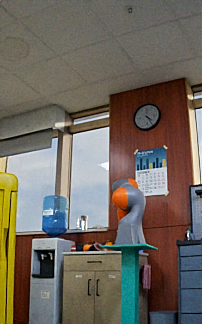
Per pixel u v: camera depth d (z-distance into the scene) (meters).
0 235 2.455
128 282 2.445
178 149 3.505
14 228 2.507
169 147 3.557
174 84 3.736
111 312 2.883
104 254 3.073
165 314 2.763
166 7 2.717
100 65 3.538
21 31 3.023
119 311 2.853
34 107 4.409
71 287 3.128
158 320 2.772
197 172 3.517
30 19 2.874
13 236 2.486
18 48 3.260
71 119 4.581
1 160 4.884
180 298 2.595
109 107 4.046
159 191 3.468
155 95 3.808
